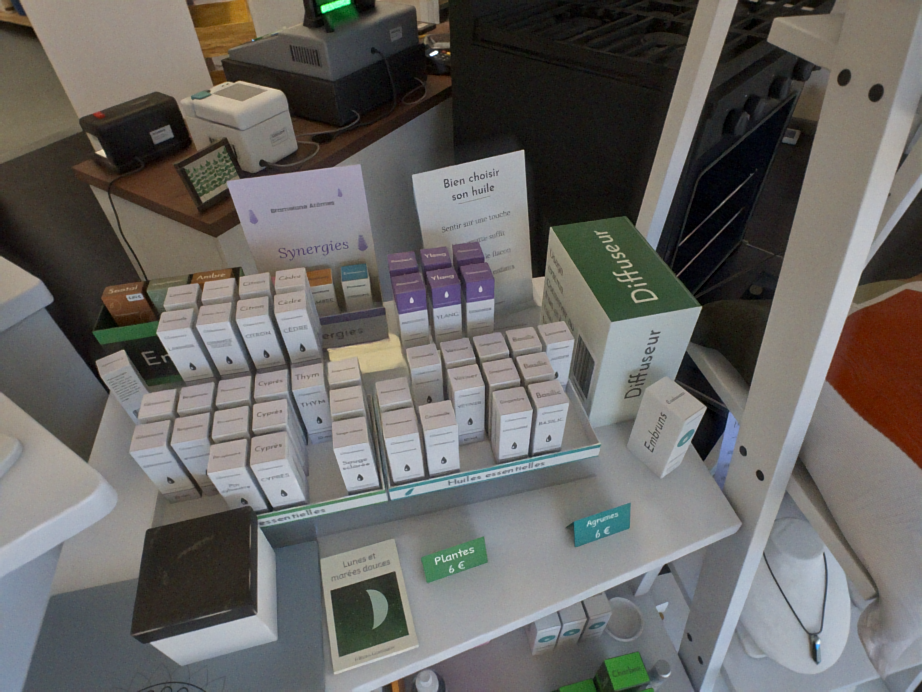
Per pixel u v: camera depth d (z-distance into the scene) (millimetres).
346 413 484
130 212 1219
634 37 1091
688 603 725
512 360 526
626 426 618
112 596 483
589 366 572
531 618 481
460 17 1192
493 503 552
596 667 716
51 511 411
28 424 471
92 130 1137
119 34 2234
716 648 634
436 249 584
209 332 512
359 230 676
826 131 366
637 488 561
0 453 437
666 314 509
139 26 2240
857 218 355
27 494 421
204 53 2406
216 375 558
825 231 382
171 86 2426
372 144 1361
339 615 471
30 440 459
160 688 430
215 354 532
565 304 612
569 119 1148
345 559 507
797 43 400
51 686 431
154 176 1188
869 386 463
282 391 502
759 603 625
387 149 1418
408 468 499
